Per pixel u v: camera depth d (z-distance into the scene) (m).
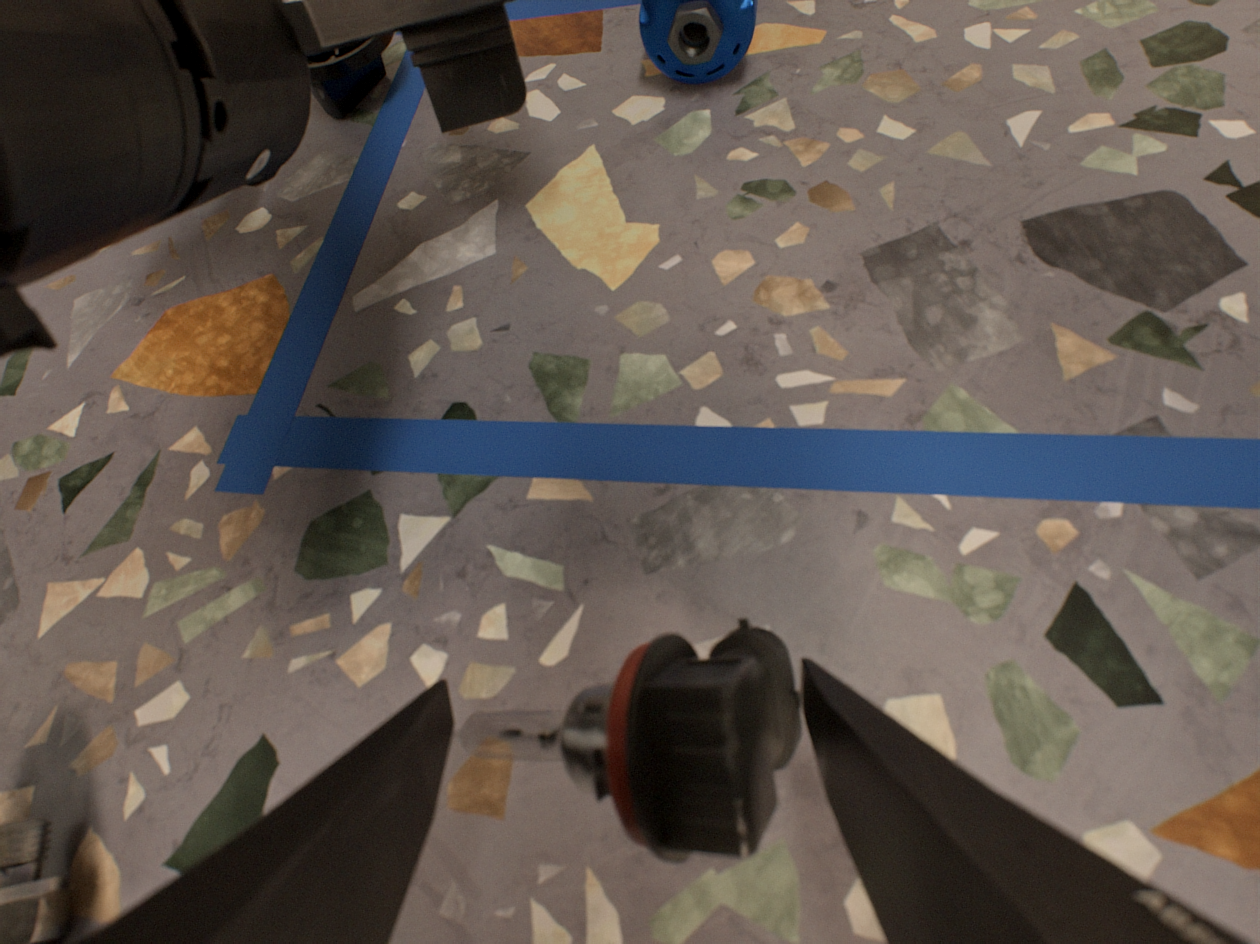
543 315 0.194
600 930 0.122
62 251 0.082
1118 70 0.198
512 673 0.147
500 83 0.172
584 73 0.246
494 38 0.159
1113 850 0.114
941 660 0.132
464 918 0.127
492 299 0.201
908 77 0.213
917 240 0.182
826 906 0.117
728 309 0.183
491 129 0.241
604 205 0.211
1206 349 0.153
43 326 0.082
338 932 0.071
